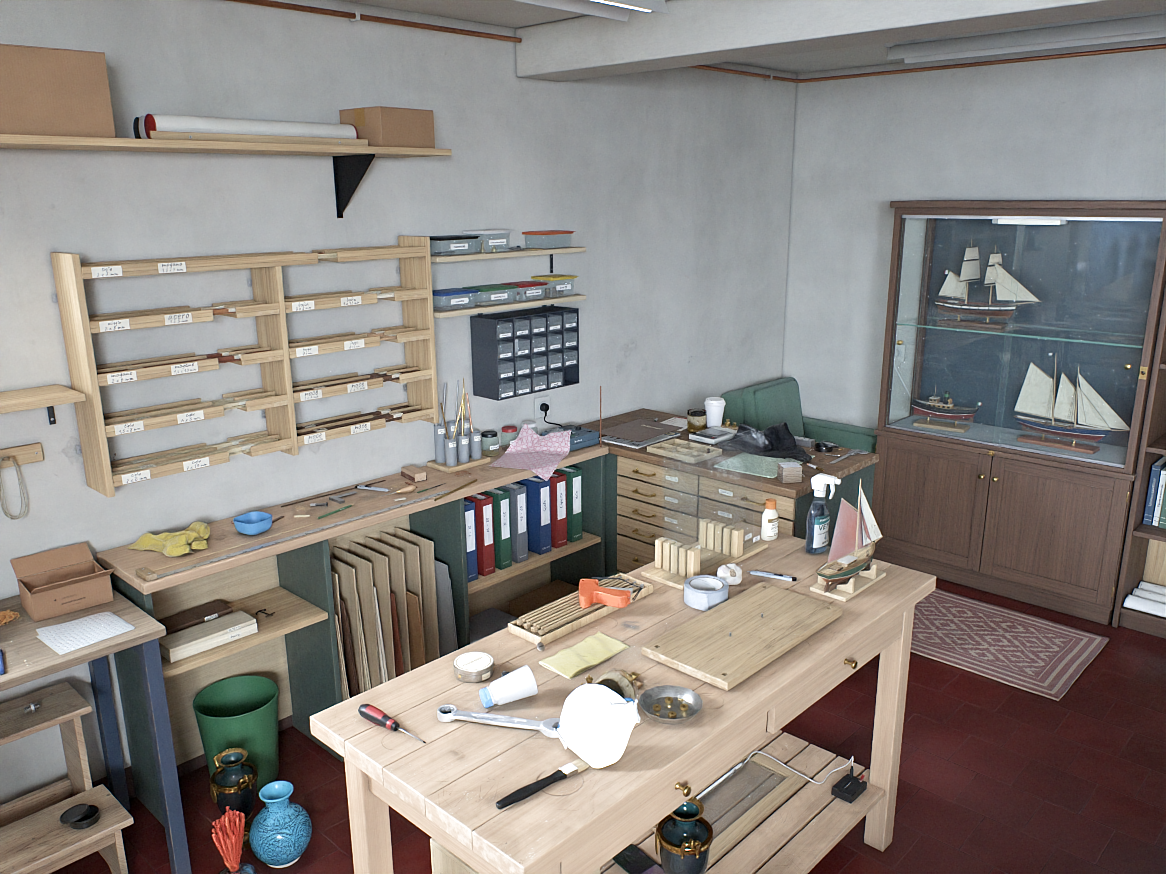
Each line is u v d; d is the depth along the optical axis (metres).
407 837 2.691
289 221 2.916
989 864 2.564
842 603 2.295
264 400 2.789
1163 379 3.731
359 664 3.137
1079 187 4.022
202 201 2.707
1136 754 3.055
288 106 2.846
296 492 3.106
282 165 2.866
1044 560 4.051
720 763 1.853
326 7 2.879
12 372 2.427
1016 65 4.098
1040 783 2.911
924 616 4.039
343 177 2.979
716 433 3.786
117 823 2.380
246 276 2.845
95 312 2.549
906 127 4.486
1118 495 3.788
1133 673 3.564
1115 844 2.638
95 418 2.449
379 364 3.257
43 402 2.312
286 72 2.822
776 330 5.118
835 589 2.351
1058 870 2.540
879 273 4.728
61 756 2.696
